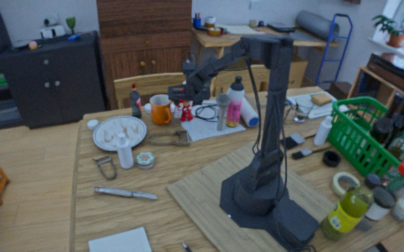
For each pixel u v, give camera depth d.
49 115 1.932
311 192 0.688
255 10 2.350
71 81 1.827
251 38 0.440
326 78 2.672
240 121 0.986
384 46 1.823
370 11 1.902
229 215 0.615
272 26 2.323
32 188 1.486
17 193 1.434
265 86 2.413
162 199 0.667
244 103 0.990
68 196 1.476
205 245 0.562
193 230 0.595
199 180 0.715
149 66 1.986
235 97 0.859
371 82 1.827
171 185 0.694
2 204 1.348
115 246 0.532
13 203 1.366
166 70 2.058
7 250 1.119
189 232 0.589
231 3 2.234
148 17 1.730
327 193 0.700
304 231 0.526
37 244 1.174
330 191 0.706
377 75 1.604
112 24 1.673
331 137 0.889
